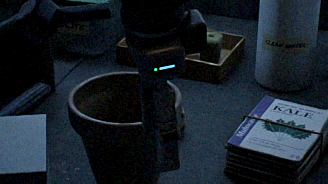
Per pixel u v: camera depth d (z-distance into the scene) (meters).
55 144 0.889
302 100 0.982
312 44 0.980
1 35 0.899
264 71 0.998
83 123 0.745
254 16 1.199
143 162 0.768
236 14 1.207
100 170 0.782
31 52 0.965
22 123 0.749
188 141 0.895
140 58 0.559
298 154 0.801
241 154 0.823
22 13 0.565
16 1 0.917
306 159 0.812
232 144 0.817
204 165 0.852
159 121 0.596
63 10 0.567
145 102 0.644
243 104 0.972
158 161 0.624
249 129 0.844
